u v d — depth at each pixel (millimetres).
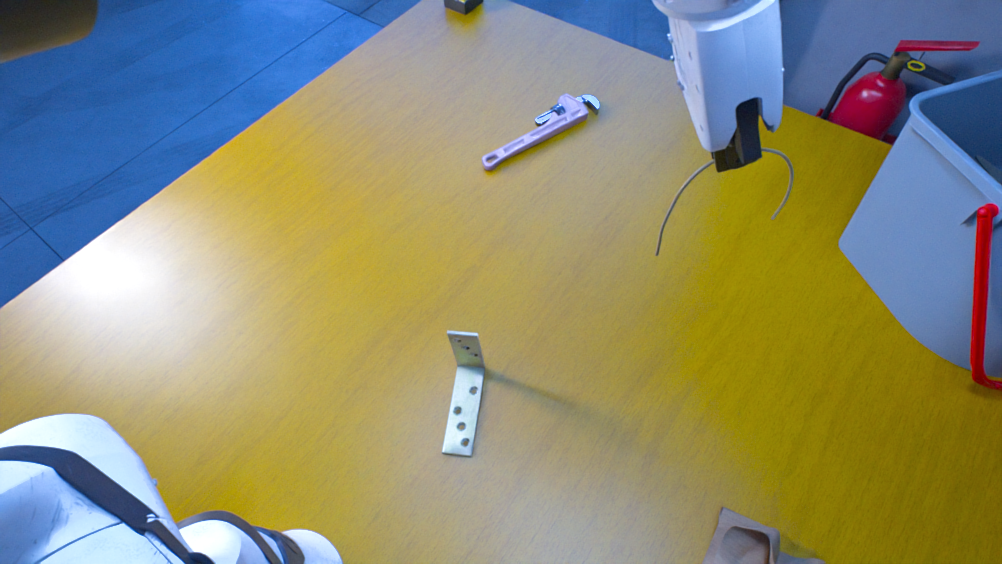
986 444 689
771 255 861
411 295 862
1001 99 710
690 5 292
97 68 2475
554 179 976
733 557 621
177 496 717
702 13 286
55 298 902
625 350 789
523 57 1170
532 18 1245
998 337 669
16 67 2518
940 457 684
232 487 719
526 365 786
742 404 736
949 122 715
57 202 2032
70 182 2085
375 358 807
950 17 1008
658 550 648
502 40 1207
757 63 299
